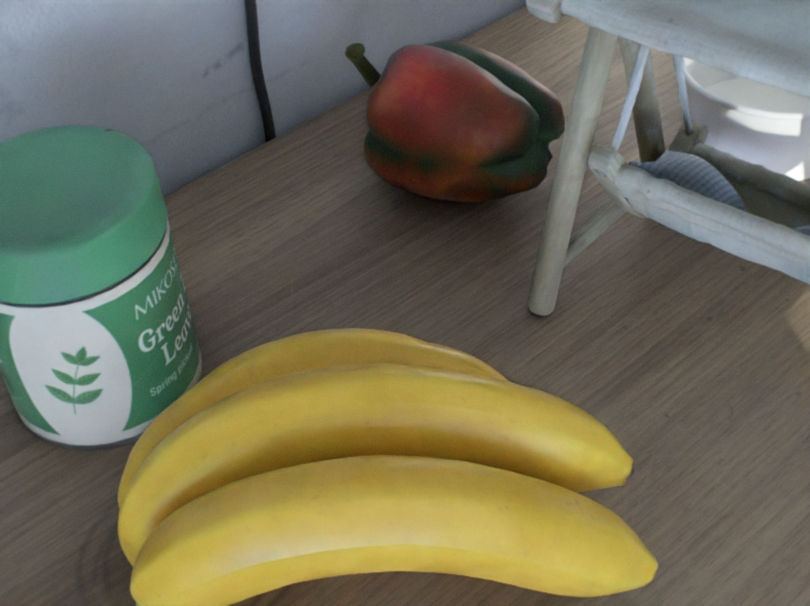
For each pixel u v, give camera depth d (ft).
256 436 1.264
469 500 1.204
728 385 1.648
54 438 1.623
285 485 1.192
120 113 1.942
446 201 1.971
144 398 1.594
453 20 2.360
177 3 1.910
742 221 1.526
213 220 1.969
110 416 1.586
